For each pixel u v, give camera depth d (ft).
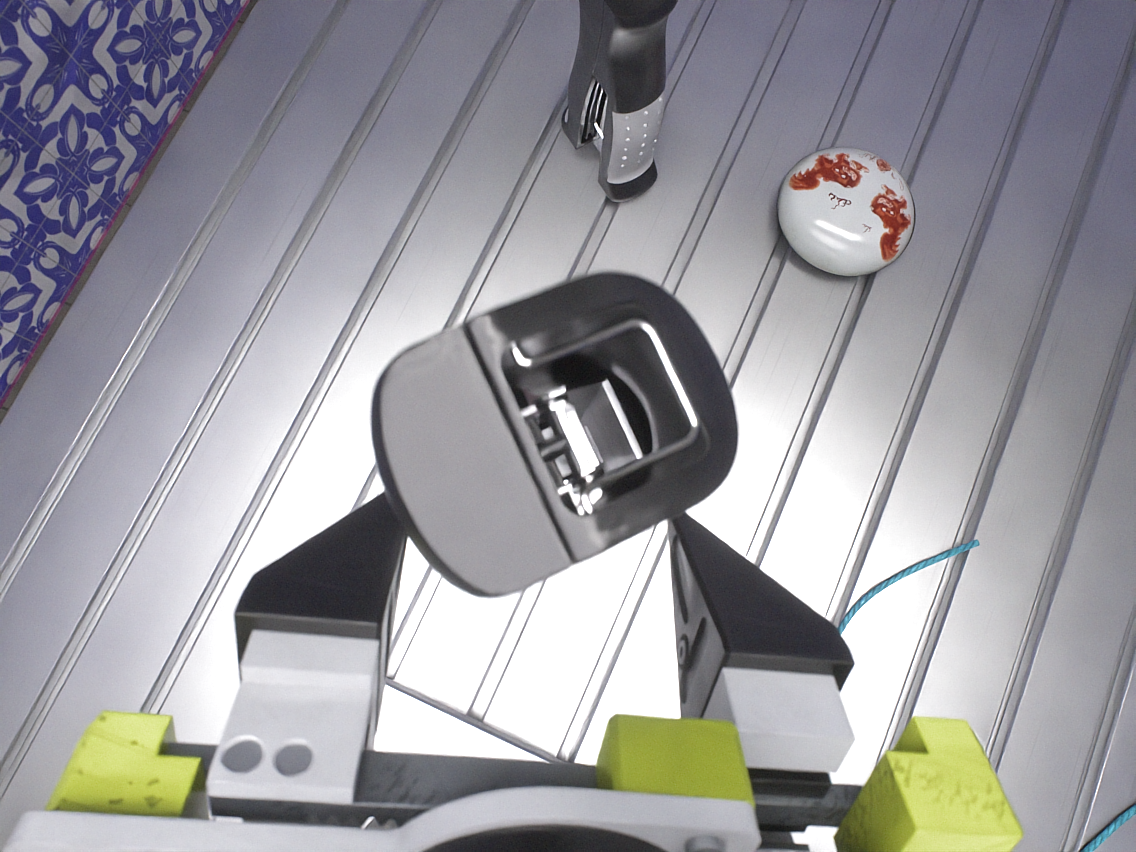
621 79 1.462
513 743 1.560
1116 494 1.736
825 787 0.524
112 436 1.697
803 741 0.499
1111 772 1.625
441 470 0.365
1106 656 1.669
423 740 1.553
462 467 0.366
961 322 1.801
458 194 1.825
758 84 1.945
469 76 1.883
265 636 0.491
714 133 1.873
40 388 1.713
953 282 1.861
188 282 1.767
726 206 1.838
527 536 0.364
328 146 1.839
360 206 1.813
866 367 1.775
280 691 0.478
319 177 1.823
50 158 1.548
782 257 1.861
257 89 1.861
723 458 0.402
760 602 0.582
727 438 0.409
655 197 1.838
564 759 1.637
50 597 1.631
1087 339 1.802
